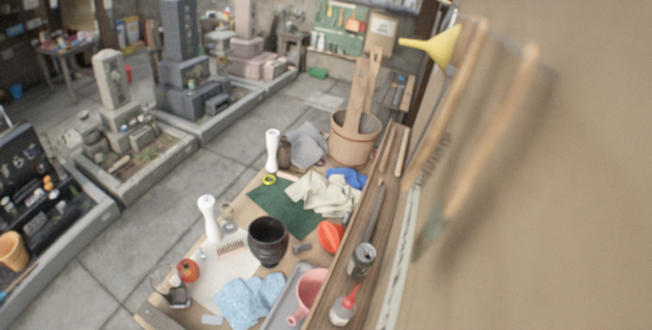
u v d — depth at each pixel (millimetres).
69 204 1457
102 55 1685
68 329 1017
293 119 3101
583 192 79
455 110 398
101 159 1918
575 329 56
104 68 1716
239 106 2902
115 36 4267
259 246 687
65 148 2204
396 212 758
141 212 1799
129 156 2055
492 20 280
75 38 2809
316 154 1226
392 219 772
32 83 3337
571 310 63
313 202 1012
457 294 170
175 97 2516
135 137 2059
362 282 604
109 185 1750
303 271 802
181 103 2528
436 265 245
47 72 2971
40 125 2458
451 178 307
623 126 60
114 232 1613
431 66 2156
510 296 106
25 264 1083
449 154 356
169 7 2127
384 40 3628
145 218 1765
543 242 97
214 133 2632
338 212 1005
